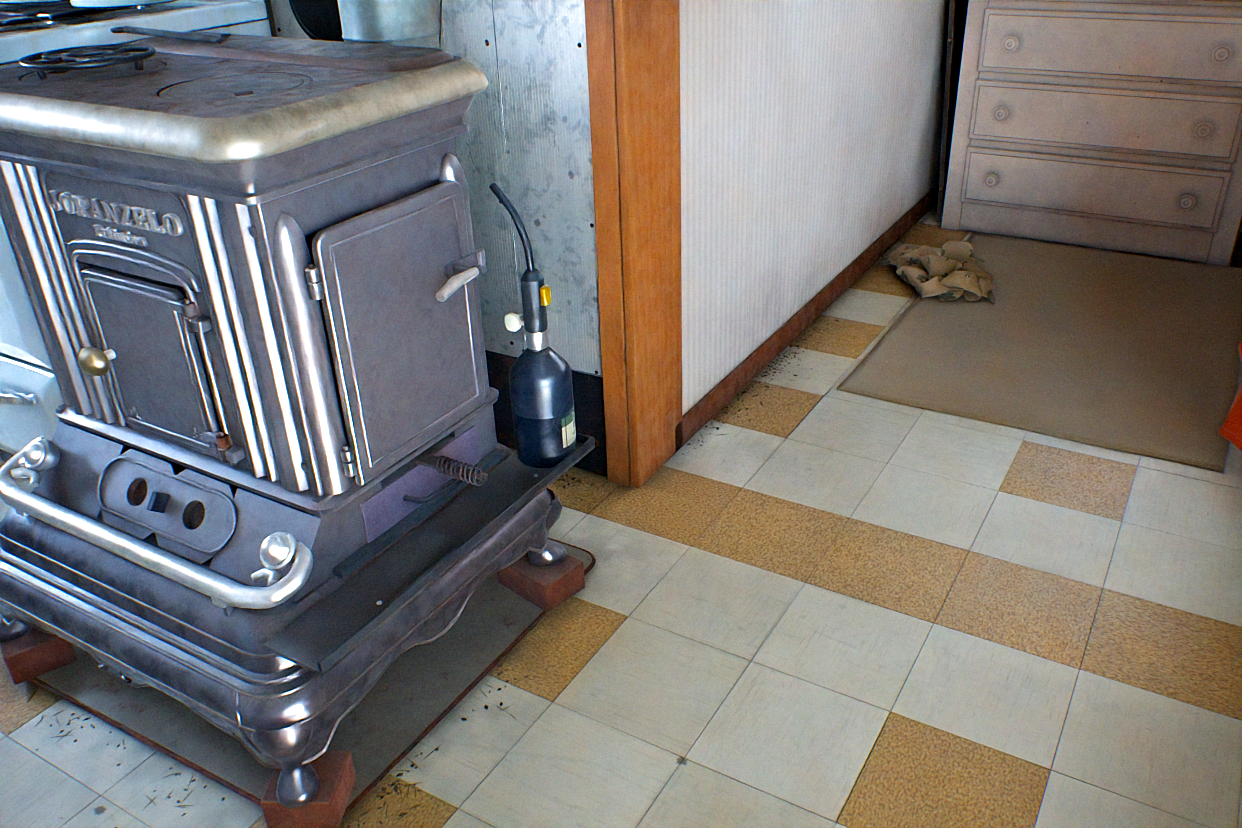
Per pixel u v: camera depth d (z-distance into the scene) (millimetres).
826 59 2465
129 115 1112
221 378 1315
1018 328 2703
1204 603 1708
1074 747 1443
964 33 3341
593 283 1910
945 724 1488
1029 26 3038
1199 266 3059
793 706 1529
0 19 1838
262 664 1272
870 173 2965
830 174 2671
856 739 1468
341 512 1342
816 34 2375
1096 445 2165
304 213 1191
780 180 2383
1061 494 2009
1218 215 3003
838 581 1789
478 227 1994
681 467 2142
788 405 2370
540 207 1896
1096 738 1456
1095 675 1567
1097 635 1646
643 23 1694
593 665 1621
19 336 1813
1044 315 2773
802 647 1643
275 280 1171
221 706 1277
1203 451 2127
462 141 1922
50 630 1469
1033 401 2343
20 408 1935
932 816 1347
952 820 1340
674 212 1940
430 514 1488
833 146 2644
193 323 1259
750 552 1872
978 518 1945
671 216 1933
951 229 3442
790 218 2493
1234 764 1407
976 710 1511
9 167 1354
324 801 1311
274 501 1495
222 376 1312
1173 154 2992
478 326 1491
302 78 1261
